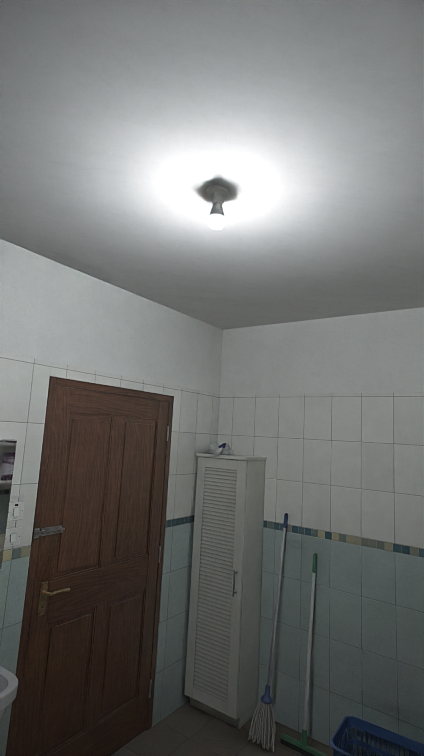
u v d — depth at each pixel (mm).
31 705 2291
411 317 2961
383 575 2835
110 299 2794
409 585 2748
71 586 2495
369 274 2417
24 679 2262
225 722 3056
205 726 3004
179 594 3225
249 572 3152
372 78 1144
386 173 1526
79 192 1749
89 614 2597
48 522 2388
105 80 1195
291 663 3088
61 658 2439
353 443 3049
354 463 3027
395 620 2766
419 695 2650
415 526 2771
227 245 2145
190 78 1171
